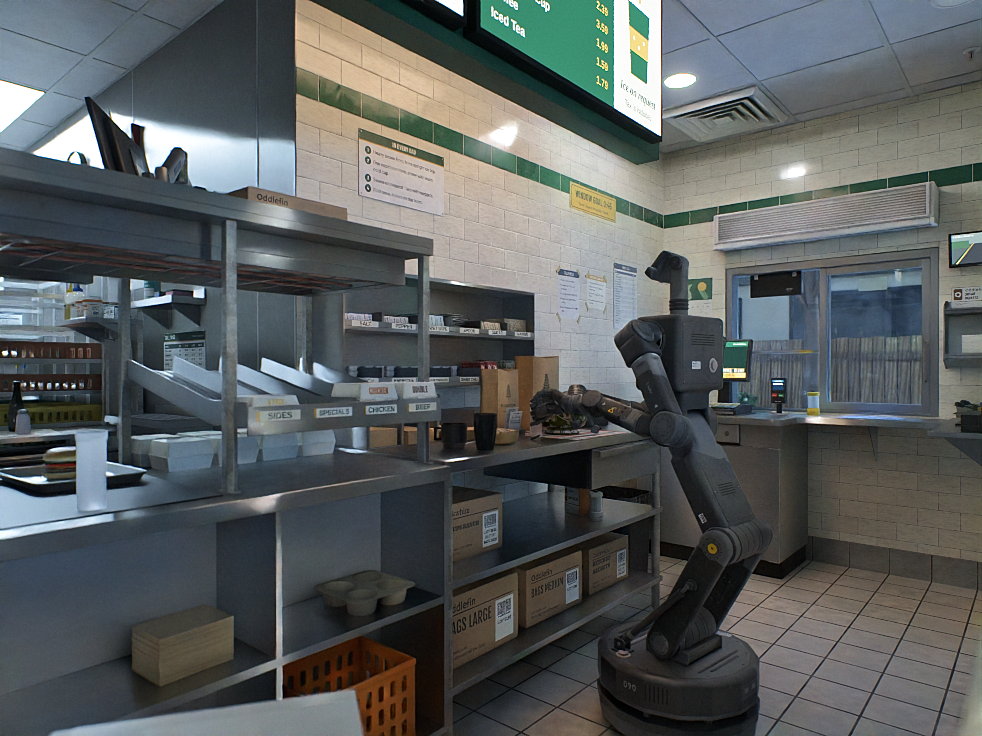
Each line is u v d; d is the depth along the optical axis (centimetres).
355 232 168.6
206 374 184.5
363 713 165.5
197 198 137.1
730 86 355.4
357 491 160.6
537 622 251.9
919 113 366.1
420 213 285.2
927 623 302.4
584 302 386.9
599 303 399.3
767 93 363.7
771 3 274.9
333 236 163.4
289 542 178.2
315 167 244.1
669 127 415.4
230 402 144.6
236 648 150.1
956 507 355.8
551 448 237.5
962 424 212.1
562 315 368.8
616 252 415.7
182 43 297.0
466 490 244.6
